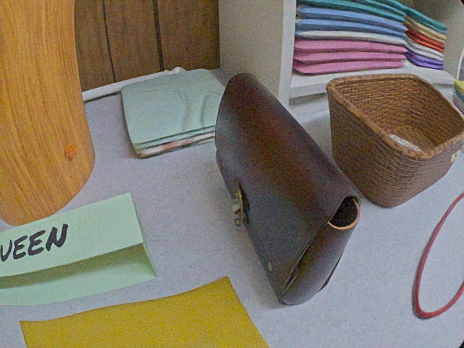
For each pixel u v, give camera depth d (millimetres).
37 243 228
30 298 239
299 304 251
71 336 217
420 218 312
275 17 359
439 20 550
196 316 246
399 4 392
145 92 481
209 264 288
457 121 334
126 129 465
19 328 199
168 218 331
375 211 328
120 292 263
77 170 350
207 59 624
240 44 494
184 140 409
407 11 482
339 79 353
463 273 226
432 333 183
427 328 191
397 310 228
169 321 242
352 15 394
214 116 418
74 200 353
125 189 366
